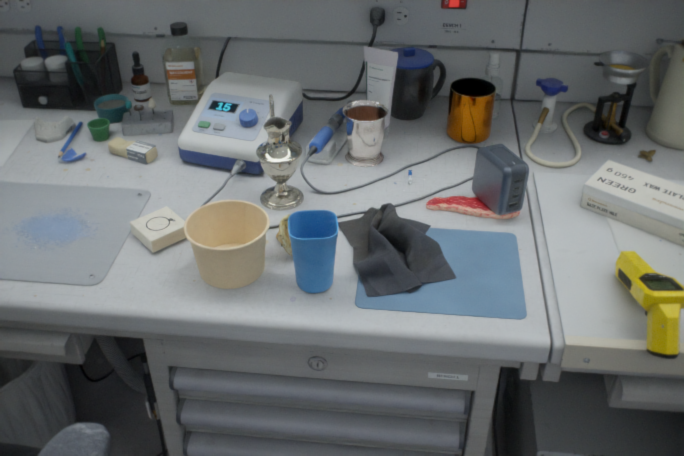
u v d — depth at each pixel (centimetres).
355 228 111.5
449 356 99.6
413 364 102.9
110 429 185.3
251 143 121.5
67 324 99.5
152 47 147.1
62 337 105.3
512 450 170.7
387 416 111.5
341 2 136.5
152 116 136.4
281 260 105.8
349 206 116.6
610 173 115.4
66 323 99.4
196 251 98.1
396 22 137.3
